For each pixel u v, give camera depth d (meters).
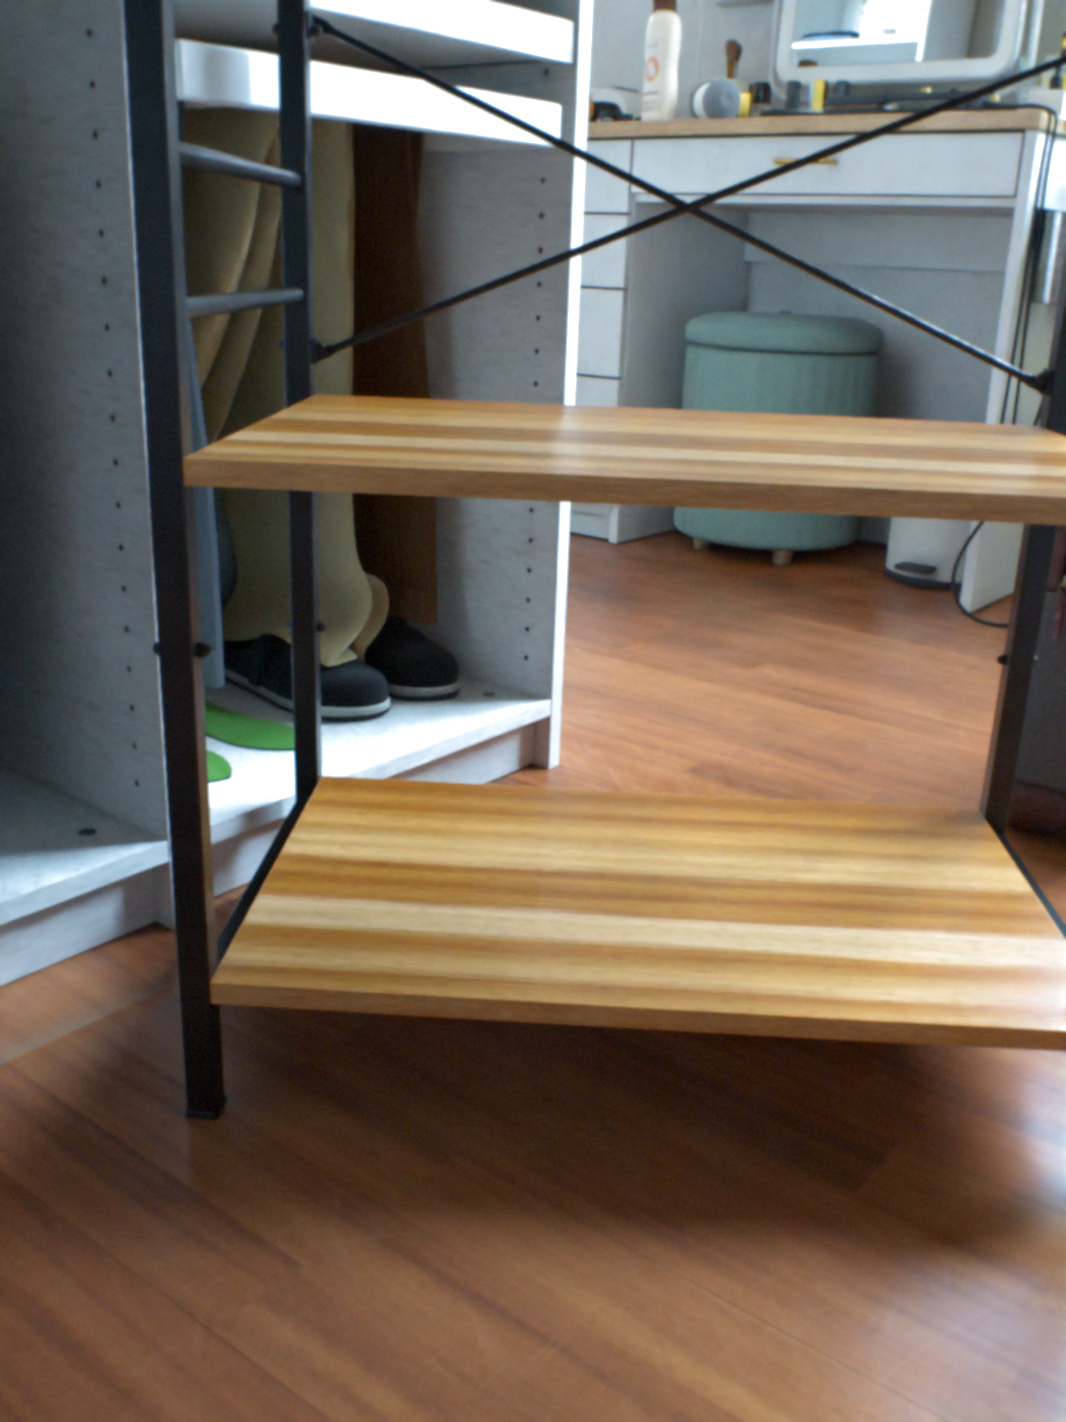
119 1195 0.786
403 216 1.328
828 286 2.678
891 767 1.508
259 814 1.139
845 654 1.941
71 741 1.121
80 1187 0.791
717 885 0.978
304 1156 0.826
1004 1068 0.945
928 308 2.564
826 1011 0.818
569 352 1.322
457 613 1.494
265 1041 0.945
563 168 1.269
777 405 2.370
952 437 0.932
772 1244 0.767
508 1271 0.739
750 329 2.346
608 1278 0.736
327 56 1.269
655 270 2.506
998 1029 0.808
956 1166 0.839
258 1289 0.719
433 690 1.410
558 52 1.212
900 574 2.398
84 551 1.041
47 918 1.018
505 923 0.911
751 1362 0.683
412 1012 0.824
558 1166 0.826
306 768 1.131
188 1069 0.846
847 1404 0.659
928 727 1.645
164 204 0.674
